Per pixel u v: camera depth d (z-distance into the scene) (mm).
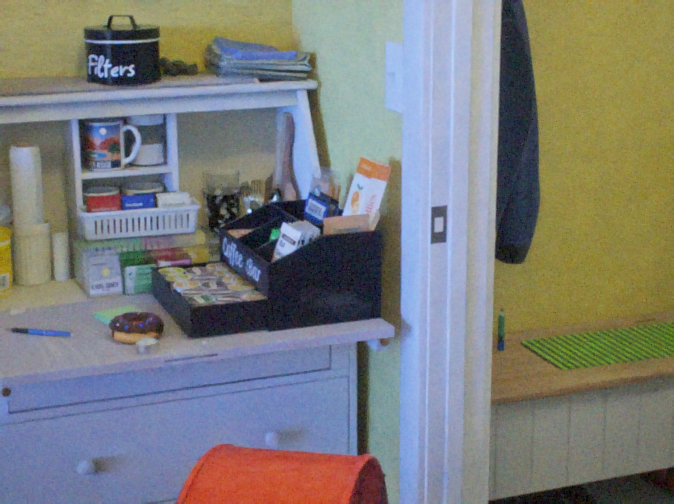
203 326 2356
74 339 2362
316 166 2794
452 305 2426
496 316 3343
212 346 2321
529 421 2980
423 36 2295
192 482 1805
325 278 2413
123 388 2527
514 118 3054
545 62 3223
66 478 2528
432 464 2504
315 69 2853
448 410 2476
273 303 2386
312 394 2680
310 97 2899
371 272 2445
